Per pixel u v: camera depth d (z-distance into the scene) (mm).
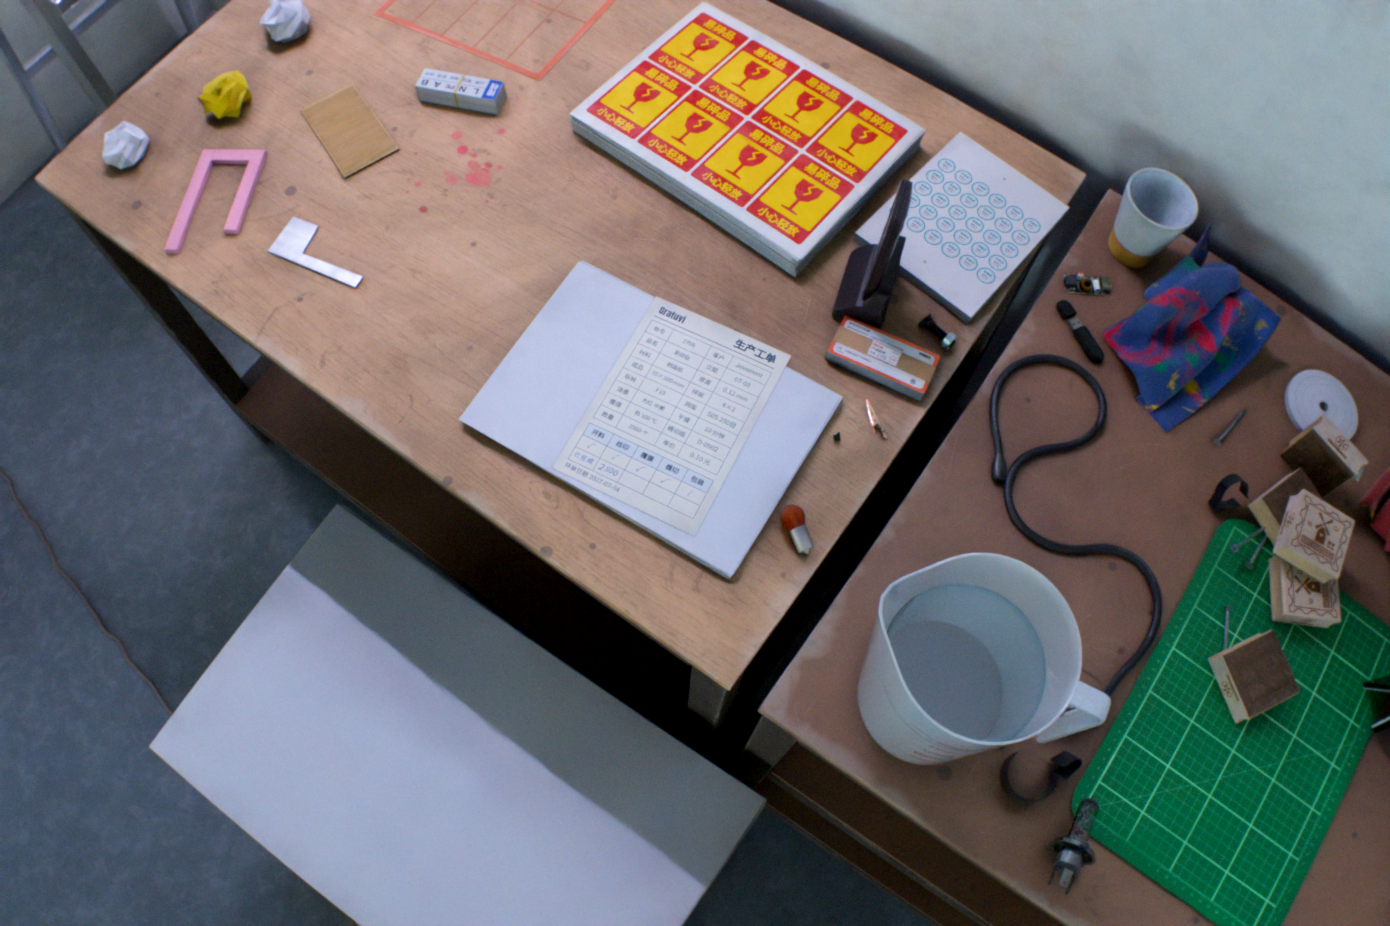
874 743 857
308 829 1070
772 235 992
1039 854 824
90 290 1890
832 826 1402
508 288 1006
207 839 1541
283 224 1036
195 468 1757
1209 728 854
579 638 1492
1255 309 943
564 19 1135
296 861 1058
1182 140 965
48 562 1697
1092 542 917
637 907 1046
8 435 1783
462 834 1071
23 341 1853
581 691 1124
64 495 1740
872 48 1143
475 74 1105
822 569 1540
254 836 1066
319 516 1726
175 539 1712
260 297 1005
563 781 1091
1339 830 824
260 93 1102
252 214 1042
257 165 1055
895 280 1010
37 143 1964
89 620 1661
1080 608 896
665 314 983
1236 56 843
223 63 1121
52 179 1067
